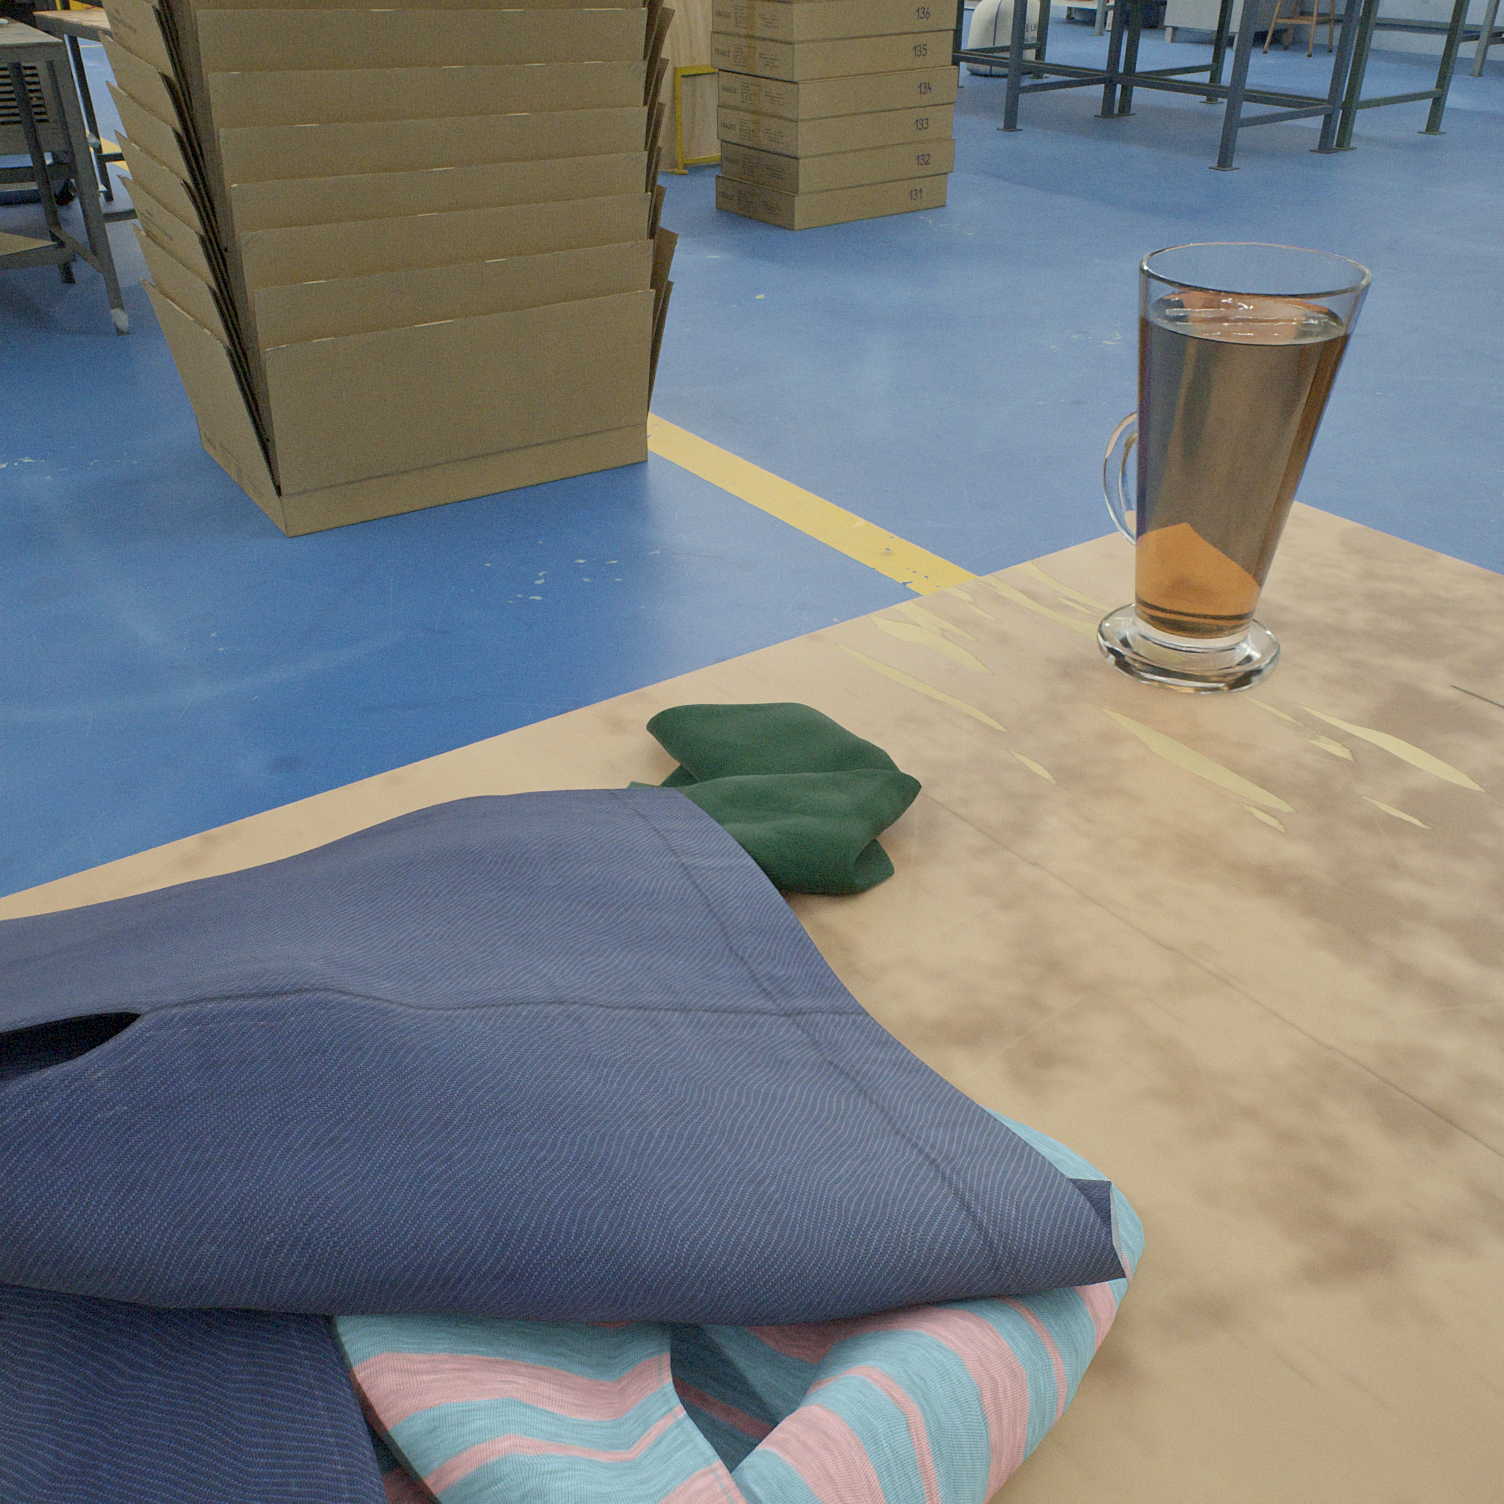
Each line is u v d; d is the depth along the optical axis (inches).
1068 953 16.63
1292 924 17.09
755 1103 12.16
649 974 13.97
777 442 117.90
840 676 22.26
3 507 105.90
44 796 73.49
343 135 90.51
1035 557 98.47
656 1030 12.87
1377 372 133.19
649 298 105.74
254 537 101.39
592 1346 11.14
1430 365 134.89
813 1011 14.06
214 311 93.55
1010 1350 10.87
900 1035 15.47
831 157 182.69
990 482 110.29
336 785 74.32
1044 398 127.31
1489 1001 15.95
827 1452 9.54
